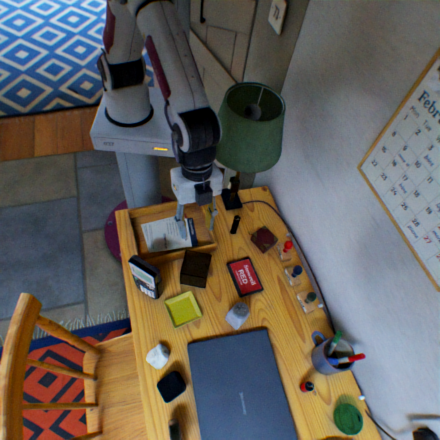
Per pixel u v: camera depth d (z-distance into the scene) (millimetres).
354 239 802
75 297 1659
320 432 805
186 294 948
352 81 711
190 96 572
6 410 621
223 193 1161
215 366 842
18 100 2380
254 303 966
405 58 574
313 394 850
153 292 886
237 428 773
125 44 818
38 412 1379
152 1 565
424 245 598
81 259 1775
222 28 1439
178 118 575
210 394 806
